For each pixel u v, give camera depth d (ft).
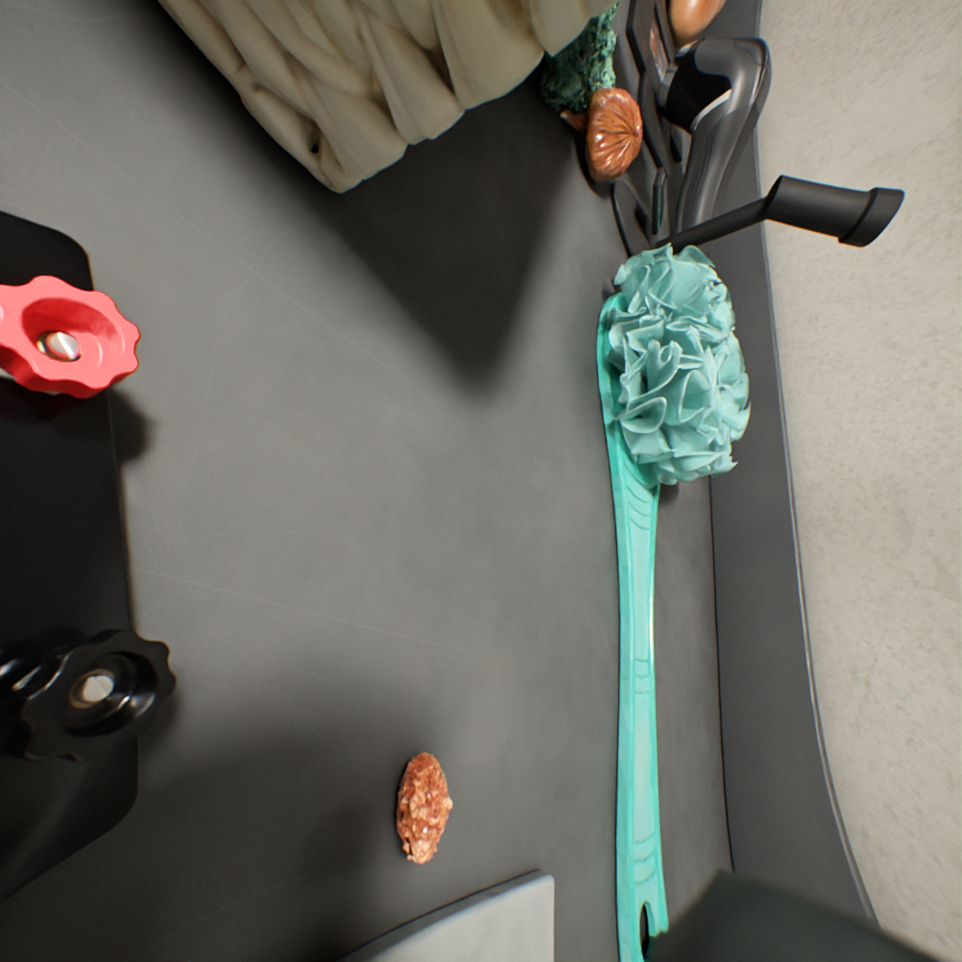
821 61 1.859
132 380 0.384
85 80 0.403
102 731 0.275
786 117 1.853
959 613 1.130
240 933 0.395
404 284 0.625
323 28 0.425
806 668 1.191
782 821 1.129
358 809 0.474
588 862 0.743
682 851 0.984
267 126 0.490
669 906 0.906
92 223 0.383
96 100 0.404
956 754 1.078
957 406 1.258
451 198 0.726
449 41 0.400
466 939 0.518
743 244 1.702
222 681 0.401
